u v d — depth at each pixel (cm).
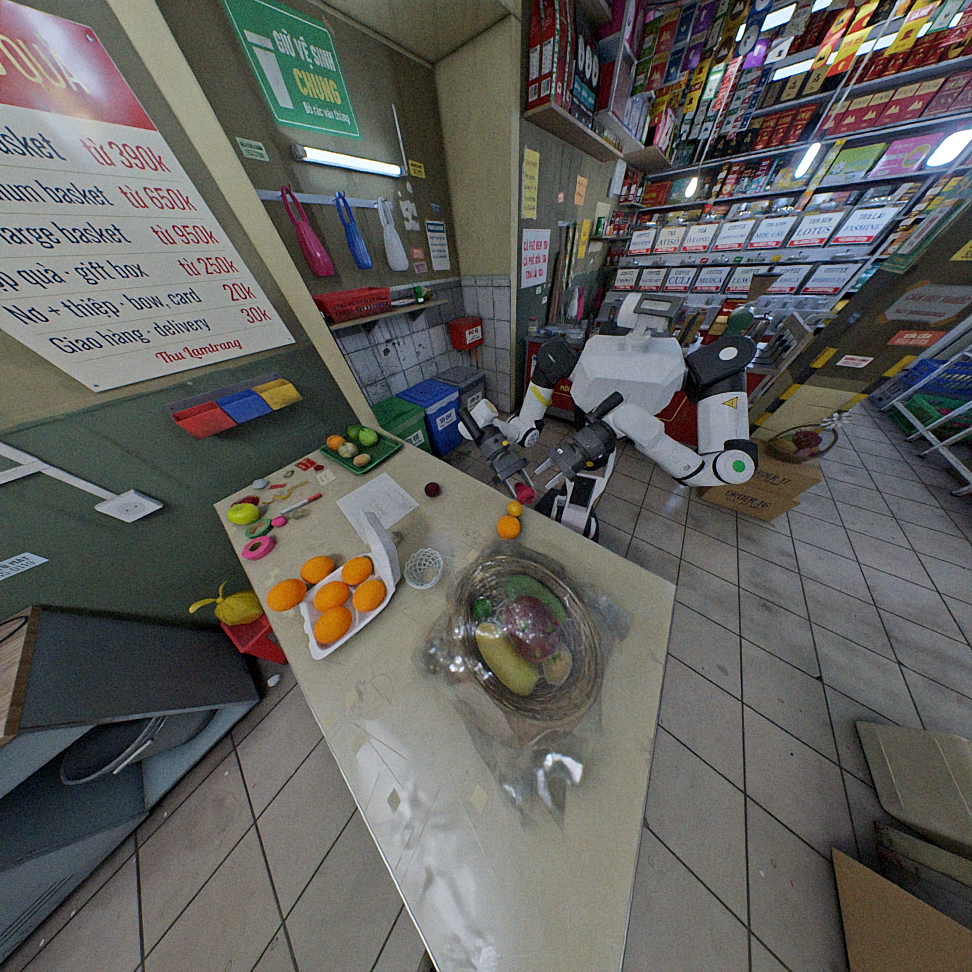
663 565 138.6
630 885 31.0
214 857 77.4
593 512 149.2
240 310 78.2
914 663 102.0
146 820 83.5
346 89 111.8
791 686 99.0
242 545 72.7
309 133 108.4
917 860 65.8
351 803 83.7
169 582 91.8
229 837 80.0
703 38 139.4
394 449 100.4
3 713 51.4
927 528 146.2
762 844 73.8
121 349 64.0
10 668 57.4
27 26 43.7
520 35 115.2
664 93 192.0
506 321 205.4
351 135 119.1
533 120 137.8
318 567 59.2
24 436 58.6
